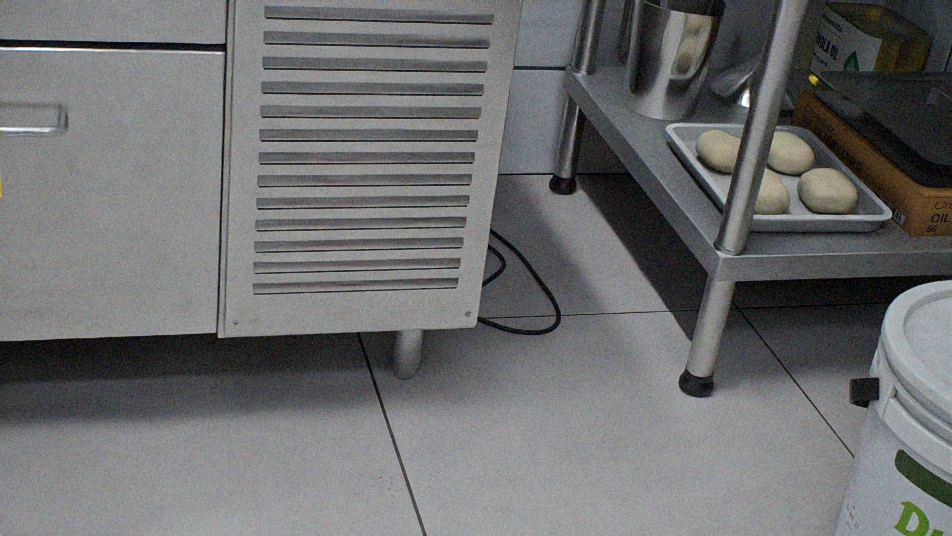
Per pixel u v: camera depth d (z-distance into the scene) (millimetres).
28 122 1378
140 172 1439
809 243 1780
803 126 2090
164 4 1351
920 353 1329
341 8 1401
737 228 1706
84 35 1347
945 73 2123
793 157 1939
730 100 2161
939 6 2298
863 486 1394
